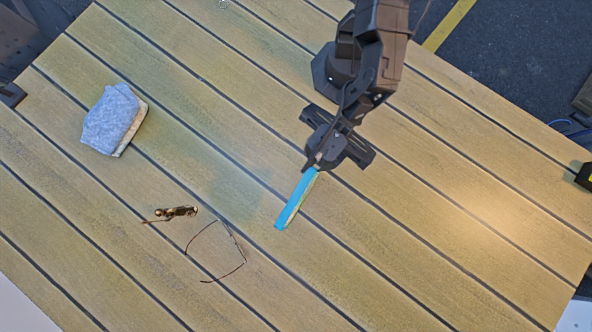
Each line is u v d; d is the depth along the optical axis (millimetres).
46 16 1235
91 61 689
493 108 652
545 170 622
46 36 1026
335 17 703
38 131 656
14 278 594
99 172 635
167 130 652
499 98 656
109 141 611
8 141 653
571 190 613
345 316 571
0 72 1027
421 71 672
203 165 635
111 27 706
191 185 627
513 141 636
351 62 589
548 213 604
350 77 579
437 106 654
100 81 678
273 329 568
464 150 633
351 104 335
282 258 594
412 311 571
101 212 618
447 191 616
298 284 584
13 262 600
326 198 617
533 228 599
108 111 599
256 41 693
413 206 611
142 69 683
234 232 606
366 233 602
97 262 598
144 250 601
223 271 591
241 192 622
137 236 607
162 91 671
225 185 626
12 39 966
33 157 644
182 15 710
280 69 678
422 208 610
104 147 613
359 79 316
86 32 705
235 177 629
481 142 636
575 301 945
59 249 604
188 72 680
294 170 630
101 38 701
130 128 633
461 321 566
